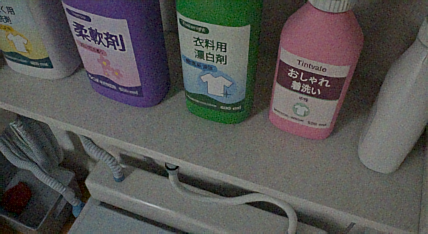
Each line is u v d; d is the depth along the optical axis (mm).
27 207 1164
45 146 937
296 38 378
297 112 447
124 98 501
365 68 527
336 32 361
